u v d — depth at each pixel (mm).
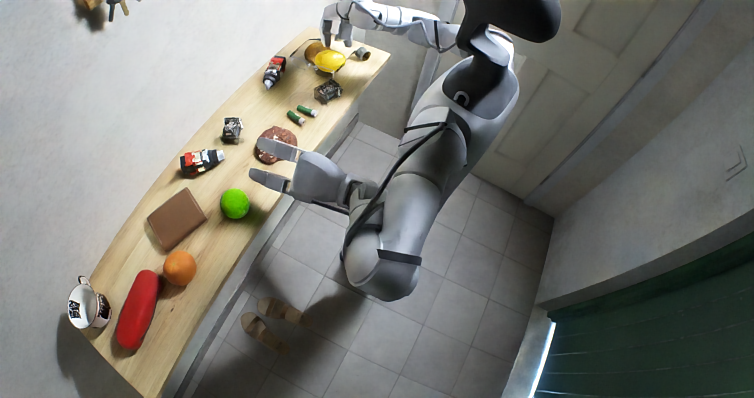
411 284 363
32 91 242
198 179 603
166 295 490
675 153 817
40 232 328
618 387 778
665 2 593
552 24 307
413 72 1363
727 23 486
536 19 302
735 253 510
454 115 437
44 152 299
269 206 598
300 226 1507
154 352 440
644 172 986
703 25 547
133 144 488
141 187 554
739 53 515
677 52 675
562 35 899
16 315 285
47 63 248
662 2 600
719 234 542
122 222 531
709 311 562
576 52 920
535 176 1529
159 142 556
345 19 655
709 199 596
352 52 826
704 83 685
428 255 1520
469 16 344
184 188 570
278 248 1444
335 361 1252
